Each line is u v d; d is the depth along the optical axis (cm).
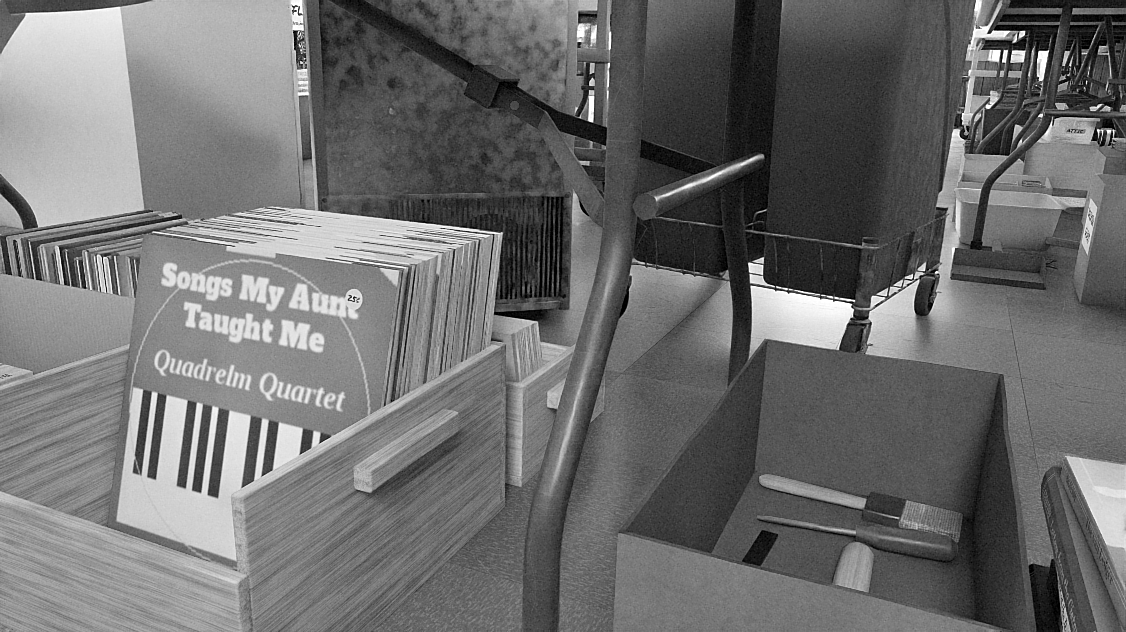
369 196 154.5
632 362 147.4
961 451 96.6
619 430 119.8
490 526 94.1
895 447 99.6
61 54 219.5
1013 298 196.6
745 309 104.3
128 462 87.2
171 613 63.4
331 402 77.4
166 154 226.4
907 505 97.7
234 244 83.4
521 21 153.8
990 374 93.3
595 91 289.3
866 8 133.5
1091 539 50.5
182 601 62.5
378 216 156.0
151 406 86.1
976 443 95.7
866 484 102.1
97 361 84.8
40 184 235.0
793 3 140.3
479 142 157.7
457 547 88.9
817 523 95.9
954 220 295.7
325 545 68.2
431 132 154.7
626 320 171.5
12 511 68.9
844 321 174.9
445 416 80.1
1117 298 189.9
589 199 64.9
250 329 81.4
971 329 171.8
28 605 71.4
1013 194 277.4
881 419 99.4
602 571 86.4
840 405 100.9
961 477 97.3
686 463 73.6
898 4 131.4
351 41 146.5
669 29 154.2
